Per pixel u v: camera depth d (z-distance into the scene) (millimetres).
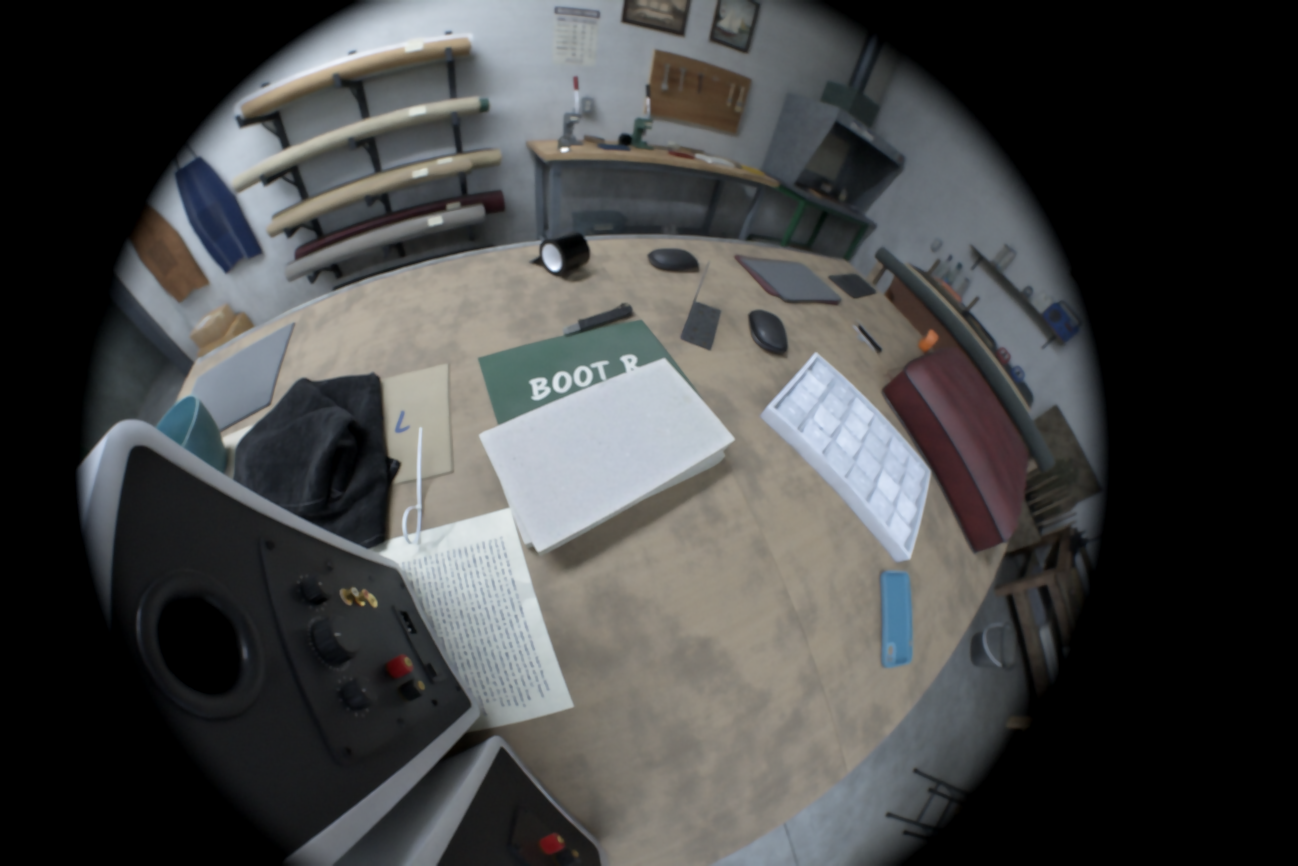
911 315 950
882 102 1086
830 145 1613
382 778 89
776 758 238
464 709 227
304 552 154
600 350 504
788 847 559
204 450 269
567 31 822
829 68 953
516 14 667
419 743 138
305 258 1300
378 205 1477
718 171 1459
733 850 174
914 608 325
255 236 1134
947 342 817
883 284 2186
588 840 179
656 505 387
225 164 632
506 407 436
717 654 305
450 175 1270
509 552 345
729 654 305
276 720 63
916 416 469
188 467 78
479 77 981
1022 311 944
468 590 320
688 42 932
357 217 1473
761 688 284
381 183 1133
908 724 787
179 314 1093
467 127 1258
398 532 341
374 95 833
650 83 1208
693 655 304
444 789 135
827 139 1559
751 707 273
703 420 392
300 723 73
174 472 68
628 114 1426
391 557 326
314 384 416
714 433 384
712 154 1789
